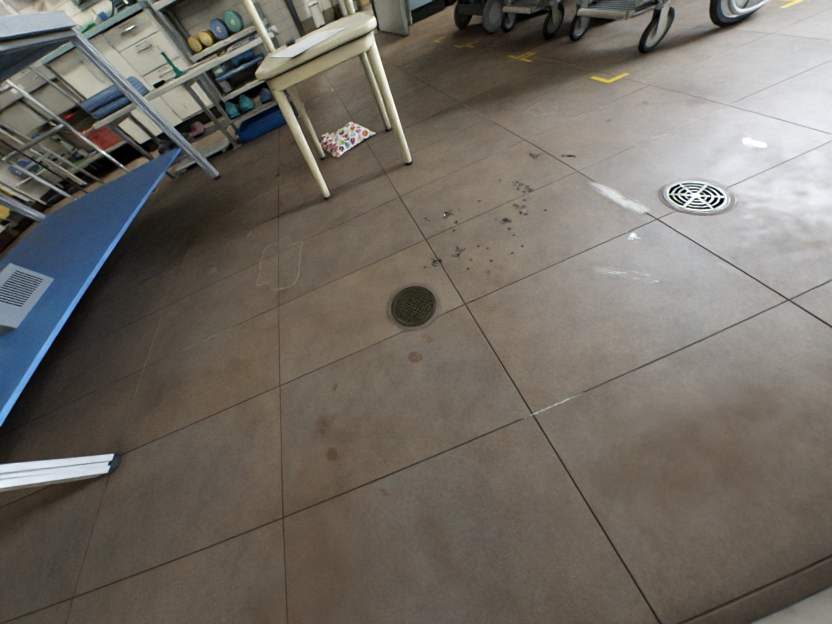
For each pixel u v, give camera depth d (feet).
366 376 1.810
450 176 2.874
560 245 1.976
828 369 1.171
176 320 2.788
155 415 2.123
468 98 3.905
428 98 4.340
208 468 1.735
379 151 3.709
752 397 1.196
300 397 1.854
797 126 1.990
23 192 8.242
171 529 1.572
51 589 1.551
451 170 2.935
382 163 3.479
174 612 1.324
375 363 1.848
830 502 0.956
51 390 2.732
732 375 1.263
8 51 2.269
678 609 0.923
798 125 1.993
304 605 1.212
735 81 2.491
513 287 1.886
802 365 1.207
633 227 1.893
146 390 2.317
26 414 2.625
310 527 1.389
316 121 5.316
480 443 1.402
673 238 1.760
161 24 6.720
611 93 2.947
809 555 0.903
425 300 2.030
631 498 1.125
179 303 2.957
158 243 4.105
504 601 1.055
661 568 0.990
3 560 1.751
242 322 2.475
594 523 1.113
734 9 2.866
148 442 1.990
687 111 2.433
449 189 2.747
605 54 3.536
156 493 1.733
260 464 1.657
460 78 4.465
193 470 1.756
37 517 1.879
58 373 2.875
